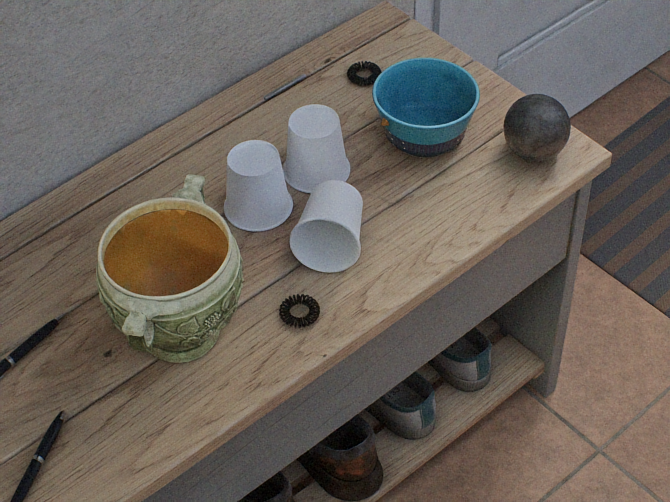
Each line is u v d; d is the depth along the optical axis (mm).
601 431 1692
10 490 1104
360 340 1224
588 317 1823
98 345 1213
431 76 1395
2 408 1164
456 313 1395
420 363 1406
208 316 1122
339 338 1215
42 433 1146
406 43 1507
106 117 1380
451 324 1403
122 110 1391
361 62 1469
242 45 1466
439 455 1673
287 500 1454
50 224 1321
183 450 1133
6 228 1319
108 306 1127
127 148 1396
